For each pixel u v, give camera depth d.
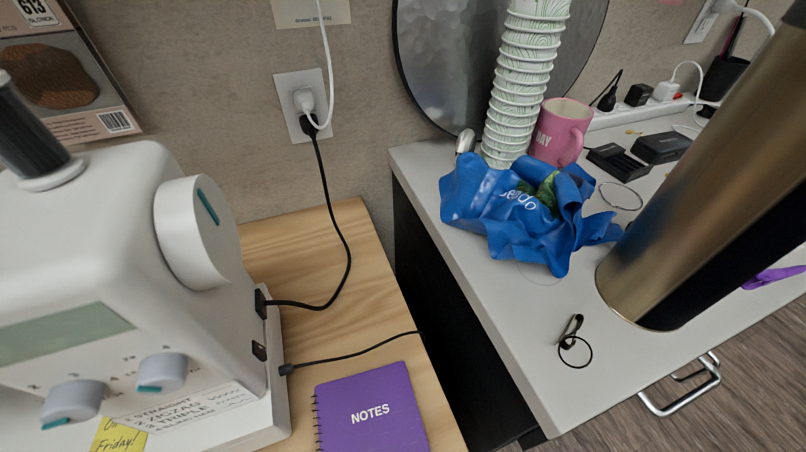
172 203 0.173
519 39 0.378
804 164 0.169
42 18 0.268
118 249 0.140
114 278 0.136
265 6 0.359
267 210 0.566
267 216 0.576
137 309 0.151
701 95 0.735
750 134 0.186
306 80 0.431
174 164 0.216
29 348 0.140
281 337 0.395
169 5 0.326
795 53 0.161
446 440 0.324
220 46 0.370
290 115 0.457
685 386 1.069
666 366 0.283
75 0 0.296
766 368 1.106
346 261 0.500
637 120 0.638
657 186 0.483
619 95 0.694
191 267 0.177
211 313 0.214
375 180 0.611
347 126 0.509
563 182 0.344
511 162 0.505
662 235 0.256
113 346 0.161
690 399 0.353
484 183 0.403
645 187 0.481
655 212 0.263
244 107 0.430
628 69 0.647
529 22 0.360
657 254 0.264
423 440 0.315
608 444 0.950
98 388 0.175
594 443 0.953
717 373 0.373
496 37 0.454
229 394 0.248
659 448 0.938
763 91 0.177
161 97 0.383
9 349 0.136
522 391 0.294
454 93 0.485
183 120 0.411
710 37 0.668
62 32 0.280
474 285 0.351
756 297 0.335
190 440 0.262
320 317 0.429
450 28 0.423
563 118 0.449
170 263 0.172
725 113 0.203
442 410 0.345
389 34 0.433
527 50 0.381
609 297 0.326
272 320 0.374
